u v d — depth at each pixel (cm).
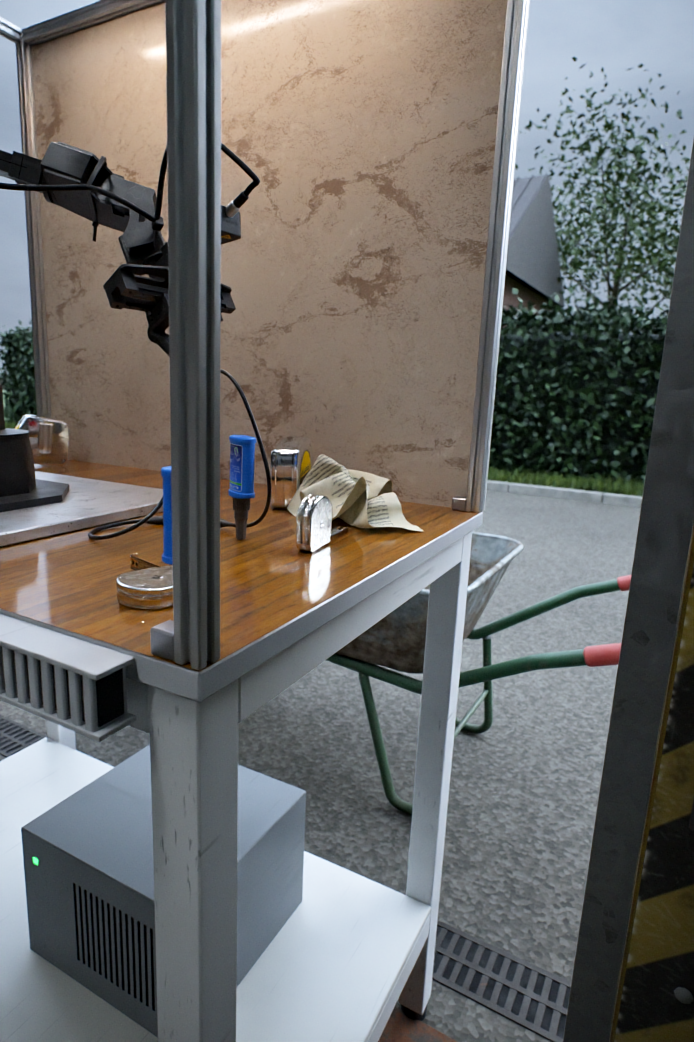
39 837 81.2
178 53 30.4
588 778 169.3
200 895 41.3
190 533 34.9
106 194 64.6
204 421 33.8
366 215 88.8
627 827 65.3
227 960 45.4
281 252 96.3
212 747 40.2
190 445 33.9
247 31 92.9
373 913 94.9
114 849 79.5
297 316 96.8
